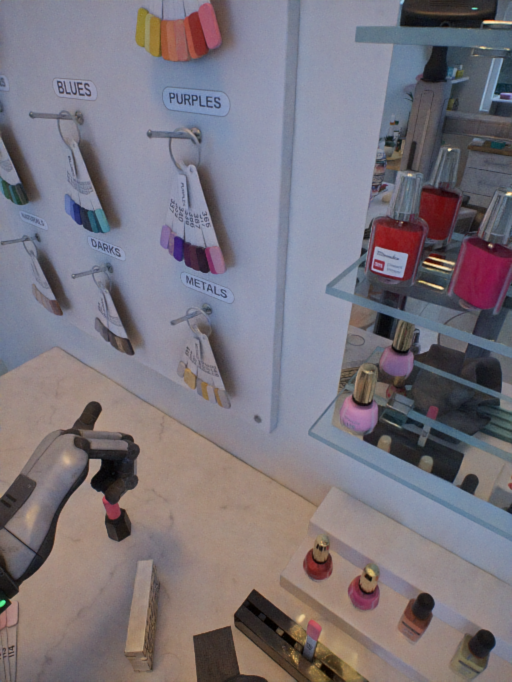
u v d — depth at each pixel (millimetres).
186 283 534
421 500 498
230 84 366
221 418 675
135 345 689
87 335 823
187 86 394
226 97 375
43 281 729
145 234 536
